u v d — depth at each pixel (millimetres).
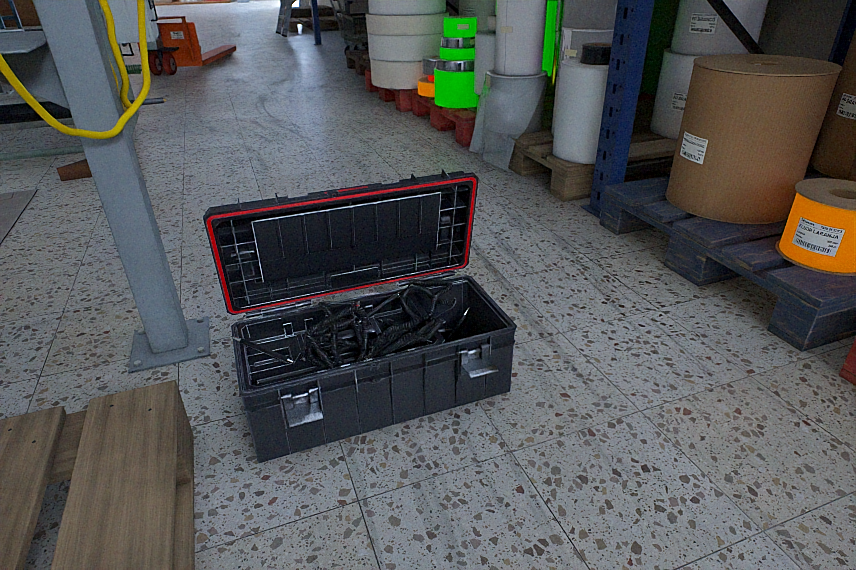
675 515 922
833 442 1054
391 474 1006
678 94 2261
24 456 868
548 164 2172
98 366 1294
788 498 947
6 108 2201
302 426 1029
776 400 1157
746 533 891
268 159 2665
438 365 1081
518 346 1334
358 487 982
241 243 1043
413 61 3281
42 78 1023
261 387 956
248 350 1129
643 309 1466
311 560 863
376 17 3216
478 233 1896
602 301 1504
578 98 1977
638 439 1069
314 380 970
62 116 2277
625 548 871
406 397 1091
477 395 1162
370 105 3653
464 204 1189
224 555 872
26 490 811
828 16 2246
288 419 956
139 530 750
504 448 1055
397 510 939
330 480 996
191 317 1469
